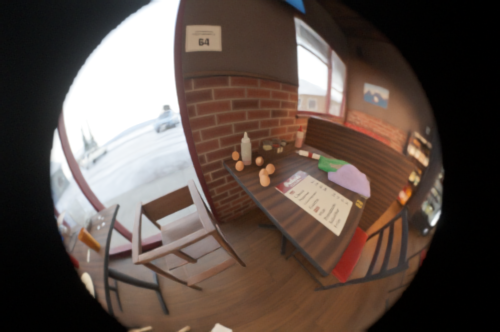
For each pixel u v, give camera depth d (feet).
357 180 1.450
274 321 1.061
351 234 0.827
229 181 2.858
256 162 2.043
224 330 0.841
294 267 2.299
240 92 1.841
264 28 1.087
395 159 1.118
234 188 3.082
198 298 1.576
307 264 2.290
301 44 1.621
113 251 1.543
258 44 1.353
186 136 1.863
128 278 0.761
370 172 1.908
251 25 0.971
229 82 1.630
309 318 0.901
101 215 0.889
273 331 0.790
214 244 1.635
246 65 1.586
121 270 1.306
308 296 1.487
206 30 0.792
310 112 3.372
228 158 2.500
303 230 1.015
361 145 1.982
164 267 2.124
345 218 1.011
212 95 1.628
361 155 2.064
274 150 2.350
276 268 2.359
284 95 2.358
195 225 1.929
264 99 2.173
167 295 1.392
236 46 1.246
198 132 1.858
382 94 2.223
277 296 1.678
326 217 1.086
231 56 1.354
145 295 1.065
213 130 1.994
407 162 0.771
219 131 2.069
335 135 2.623
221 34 0.964
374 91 2.639
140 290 1.120
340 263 1.119
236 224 3.657
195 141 1.912
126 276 0.752
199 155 2.094
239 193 3.299
